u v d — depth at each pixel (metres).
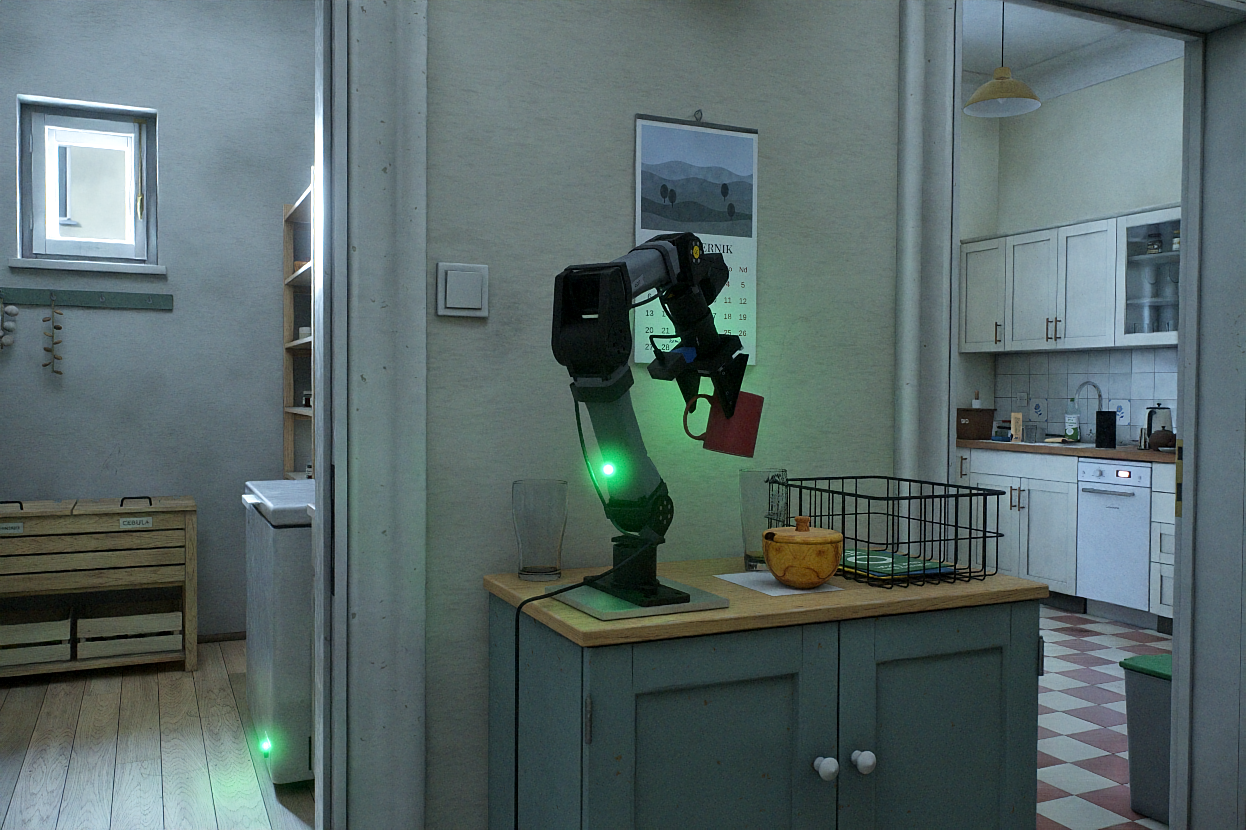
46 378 4.539
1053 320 6.021
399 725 1.588
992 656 1.572
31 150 4.592
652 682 1.318
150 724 3.660
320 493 1.572
